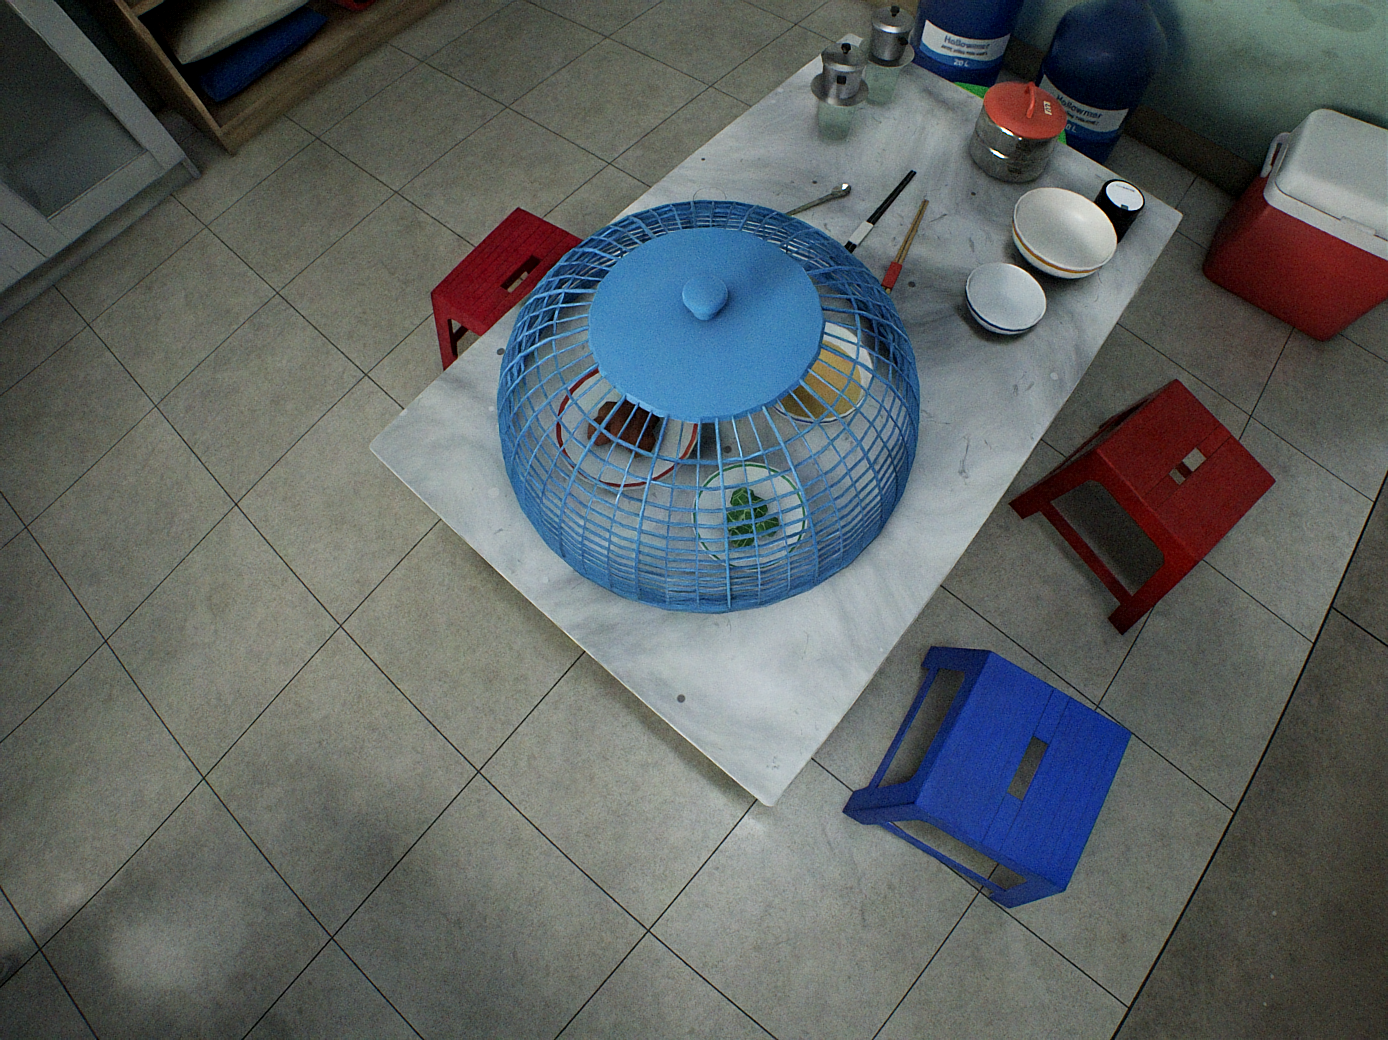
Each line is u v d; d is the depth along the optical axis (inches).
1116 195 38.76
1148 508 43.59
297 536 54.76
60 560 54.35
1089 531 53.77
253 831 46.51
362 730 49.24
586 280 40.06
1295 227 53.66
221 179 70.42
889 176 43.41
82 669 50.86
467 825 46.90
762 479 28.50
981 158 42.85
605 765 48.34
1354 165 50.66
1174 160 68.61
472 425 37.36
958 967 42.98
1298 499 54.42
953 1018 41.82
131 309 64.11
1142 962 42.54
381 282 63.88
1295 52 54.97
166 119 74.77
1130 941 43.06
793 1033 41.82
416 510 55.37
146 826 46.53
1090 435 56.81
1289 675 49.16
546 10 79.18
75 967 43.20
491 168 68.87
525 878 45.63
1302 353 59.76
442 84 74.43
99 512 55.94
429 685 50.42
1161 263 63.55
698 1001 42.67
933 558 34.30
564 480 36.11
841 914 44.51
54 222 61.48
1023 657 50.41
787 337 29.51
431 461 36.65
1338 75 54.27
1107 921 43.60
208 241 67.02
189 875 45.34
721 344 29.27
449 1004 42.57
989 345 38.66
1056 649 50.54
